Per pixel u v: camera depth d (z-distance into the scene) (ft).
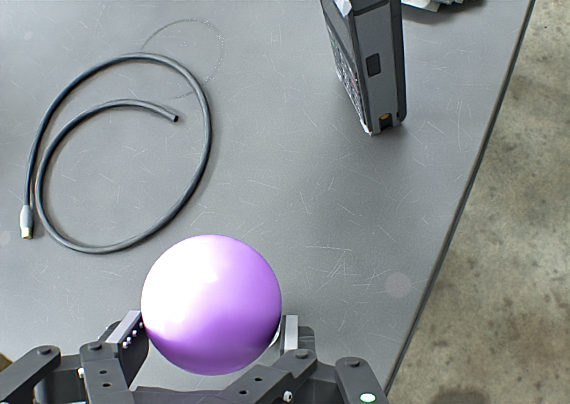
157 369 1.031
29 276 1.171
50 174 1.258
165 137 1.219
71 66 1.371
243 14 1.300
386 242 1.023
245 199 1.120
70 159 1.260
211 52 1.278
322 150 1.121
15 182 1.276
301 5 1.271
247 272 0.710
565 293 3.128
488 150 3.565
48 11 1.477
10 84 1.405
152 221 1.150
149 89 1.280
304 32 1.240
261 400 0.510
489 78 1.096
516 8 1.142
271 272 0.756
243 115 1.194
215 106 1.219
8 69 1.429
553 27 3.784
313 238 1.058
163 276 0.704
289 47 1.233
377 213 1.047
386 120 1.074
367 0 0.743
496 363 3.082
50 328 1.113
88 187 1.219
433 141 1.074
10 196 1.264
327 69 1.189
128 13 1.393
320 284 1.022
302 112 1.164
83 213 1.197
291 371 0.594
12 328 1.134
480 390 3.048
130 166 1.213
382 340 0.960
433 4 1.155
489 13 1.152
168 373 1.023
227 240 0.748
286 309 1.019
